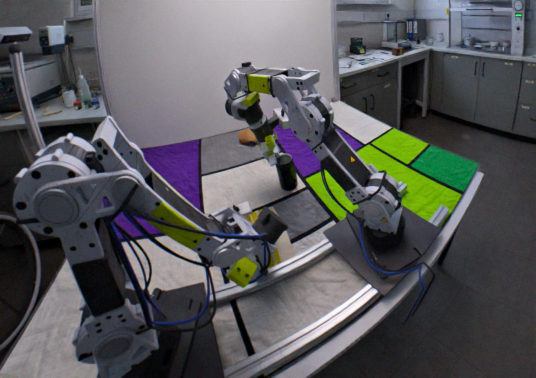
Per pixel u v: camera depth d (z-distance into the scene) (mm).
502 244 639
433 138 1985
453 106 2206
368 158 732
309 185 579
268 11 996
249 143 781
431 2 3101
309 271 277
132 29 511
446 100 2283
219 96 820
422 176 603
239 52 895
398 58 1948
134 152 120
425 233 352
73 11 480
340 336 127
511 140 1635
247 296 172
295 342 97
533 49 1832
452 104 2217
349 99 1591
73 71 462
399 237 333
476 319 273
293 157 725
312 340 106
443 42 2759
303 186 572
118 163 77
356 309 178
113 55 433
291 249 331
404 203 495
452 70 2211
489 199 1033
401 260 282
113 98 417
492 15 2285
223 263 140
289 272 253
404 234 352
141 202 83
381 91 1848
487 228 801
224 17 836
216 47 813
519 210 825
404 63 2056
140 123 513
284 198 507
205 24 772
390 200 319
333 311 172
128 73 491
